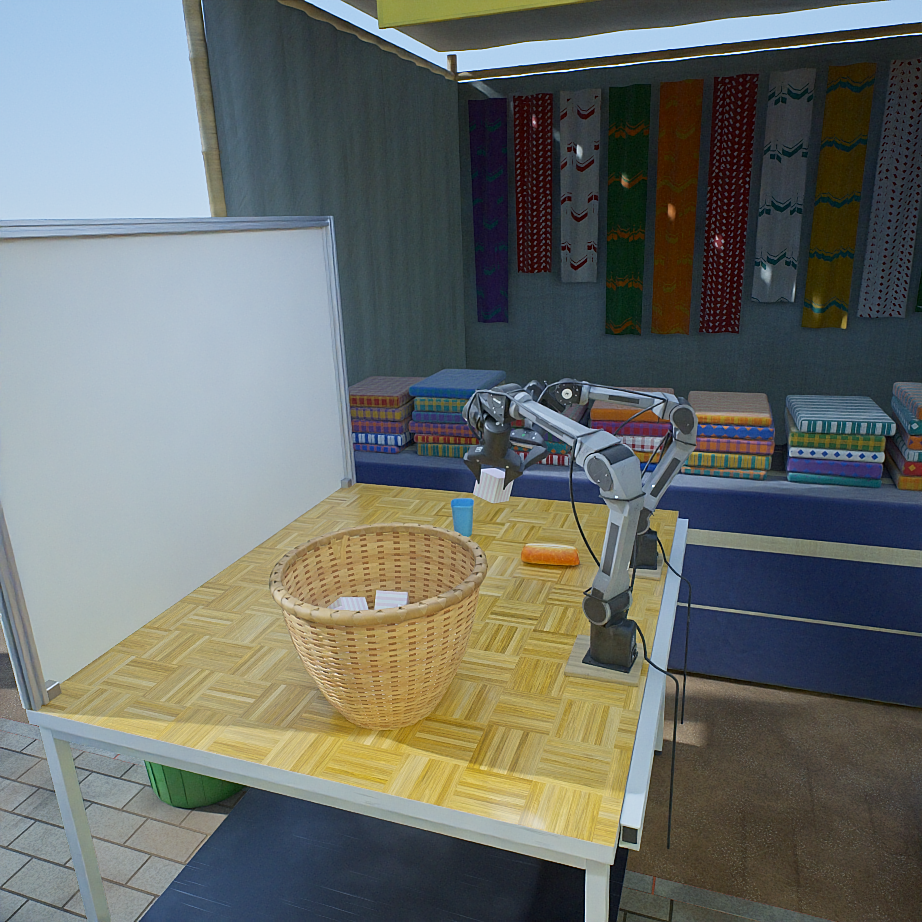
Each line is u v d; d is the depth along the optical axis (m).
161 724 1.350
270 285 2.066
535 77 4.690
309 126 3.232
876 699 2.645
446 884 1.743
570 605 1.709
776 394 4.784
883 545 2.478
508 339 5.288
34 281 1.367
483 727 1.309
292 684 1.453
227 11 2.689
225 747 1.284
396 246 4.184
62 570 1.469
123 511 1.610
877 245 4.281
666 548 1.981
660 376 5.000
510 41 4.738
